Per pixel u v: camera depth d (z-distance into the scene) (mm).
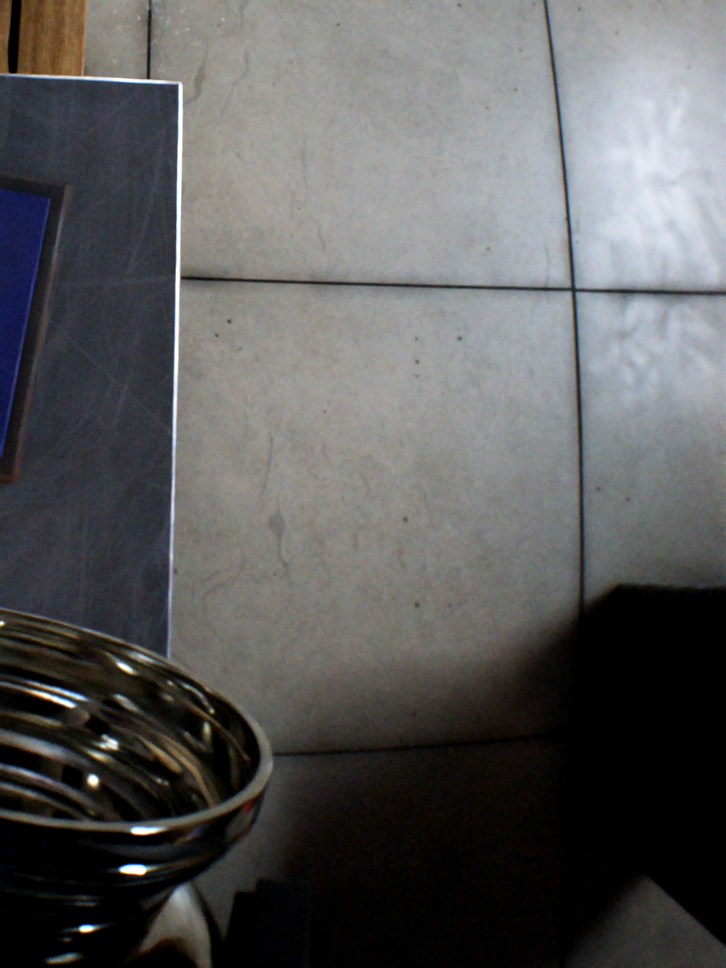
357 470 1187
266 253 1249
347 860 1063
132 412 345
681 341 1255
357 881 1056
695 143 1332
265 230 1257
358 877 1058
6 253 344
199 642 1124
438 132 1306
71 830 67
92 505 336
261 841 1065
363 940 1036
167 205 364
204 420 1192
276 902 75
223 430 1191
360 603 1146
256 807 80
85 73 1295
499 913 1050
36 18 1210
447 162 1296
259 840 1066
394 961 1030
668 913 1053
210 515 1164
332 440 1195
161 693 109
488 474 1195
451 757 1102
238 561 1152
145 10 1323
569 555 1174
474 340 1237
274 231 1257
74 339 350
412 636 1139
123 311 354
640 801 984
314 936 1036
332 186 1277
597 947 1039
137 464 340
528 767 1102
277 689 1115
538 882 1062
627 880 1065
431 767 1098
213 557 1151
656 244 1288
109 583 330
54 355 348
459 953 1034
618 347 1247
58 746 109
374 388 1214
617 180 1307
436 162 1295
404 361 1225
